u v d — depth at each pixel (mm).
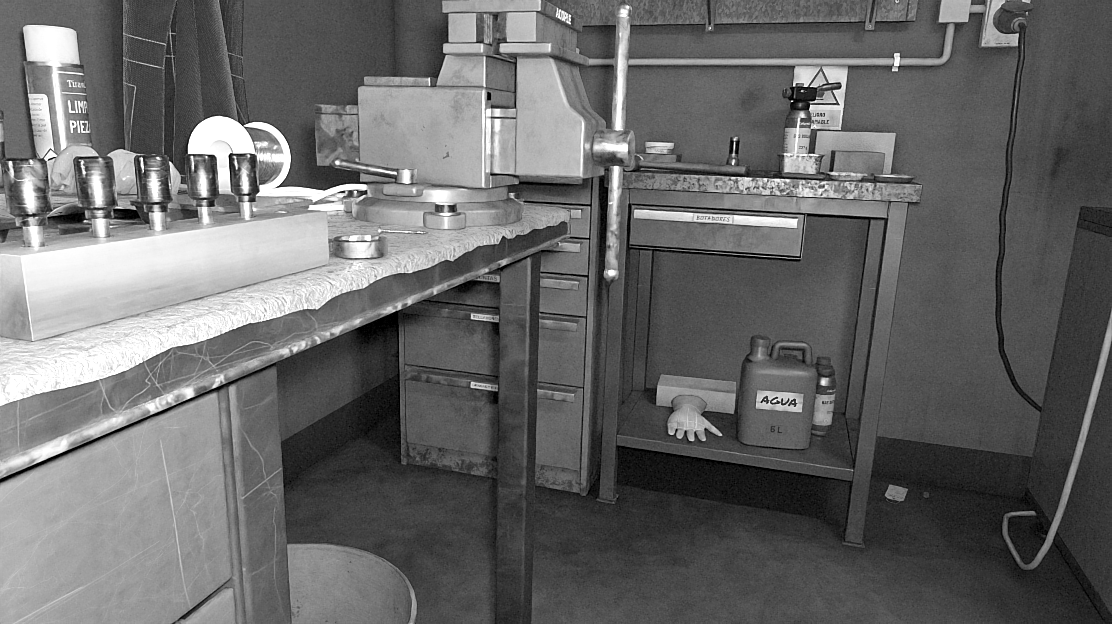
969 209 2049
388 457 2313
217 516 410
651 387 2440
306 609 988
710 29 2109
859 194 1690
